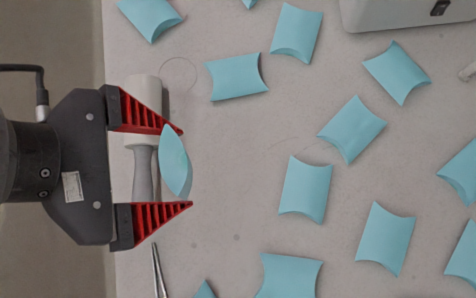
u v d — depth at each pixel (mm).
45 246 1506
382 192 646
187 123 667
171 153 385
